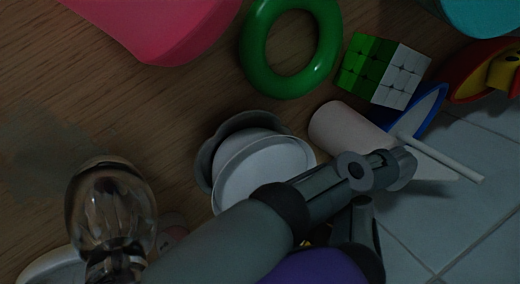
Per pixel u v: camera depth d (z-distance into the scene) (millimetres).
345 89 278
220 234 69
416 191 359
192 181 275
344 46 279
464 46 368
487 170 342
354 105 328
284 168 227
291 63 261
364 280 72
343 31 270
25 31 166
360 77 263
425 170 287
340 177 99
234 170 214
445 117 418
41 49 174
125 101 211
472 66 323
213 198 218
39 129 194
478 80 348
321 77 257
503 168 336
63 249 240
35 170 205
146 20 122
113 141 221
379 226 348
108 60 193
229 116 258
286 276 65
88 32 180
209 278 60
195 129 249
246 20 209
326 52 250
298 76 255
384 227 347
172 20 124
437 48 345
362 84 261
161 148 243
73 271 248
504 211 305
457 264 291
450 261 295
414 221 336
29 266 235
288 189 87
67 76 187
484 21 254
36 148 199
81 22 176
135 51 142
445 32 338
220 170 208
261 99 265
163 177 258
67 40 177
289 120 294
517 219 296
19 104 182
